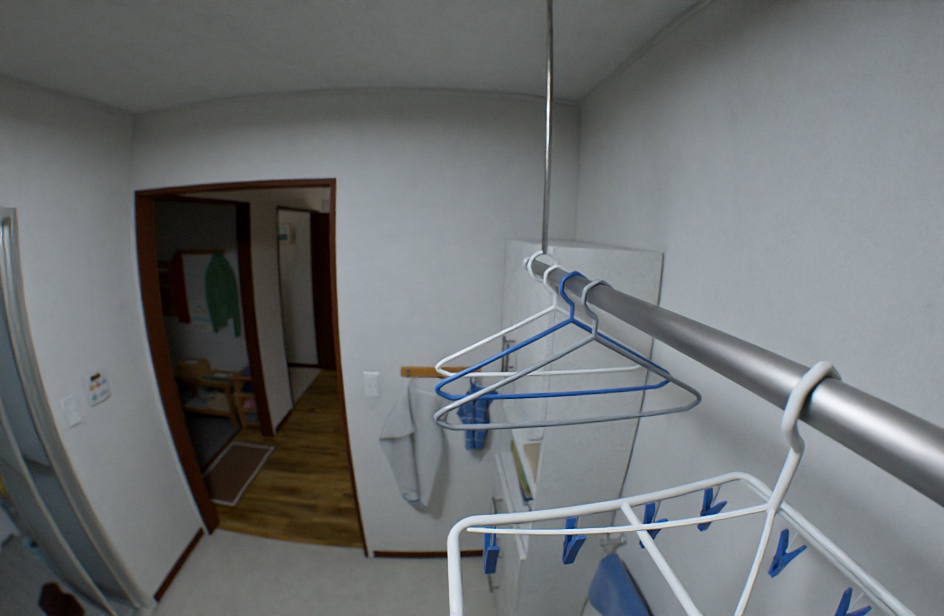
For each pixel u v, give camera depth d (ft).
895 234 0.858
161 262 8.490
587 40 2.710
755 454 1.563
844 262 1.122
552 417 2.758
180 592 3.438
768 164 1.550
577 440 2.830
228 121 3.837
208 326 9.028
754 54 1.498
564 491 2.925
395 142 4.166
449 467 5.044
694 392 1.449
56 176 2.411
